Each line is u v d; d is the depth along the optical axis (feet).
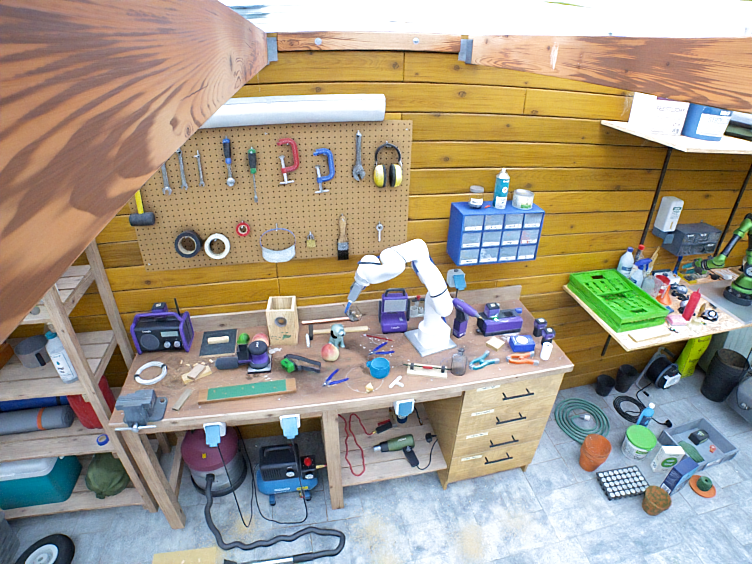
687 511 7.051
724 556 6.342
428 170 6.433
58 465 6.450
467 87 5.907
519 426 7.005
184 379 5.816
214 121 5.175
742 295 7.501
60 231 0.394
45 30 0.377
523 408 6.767
